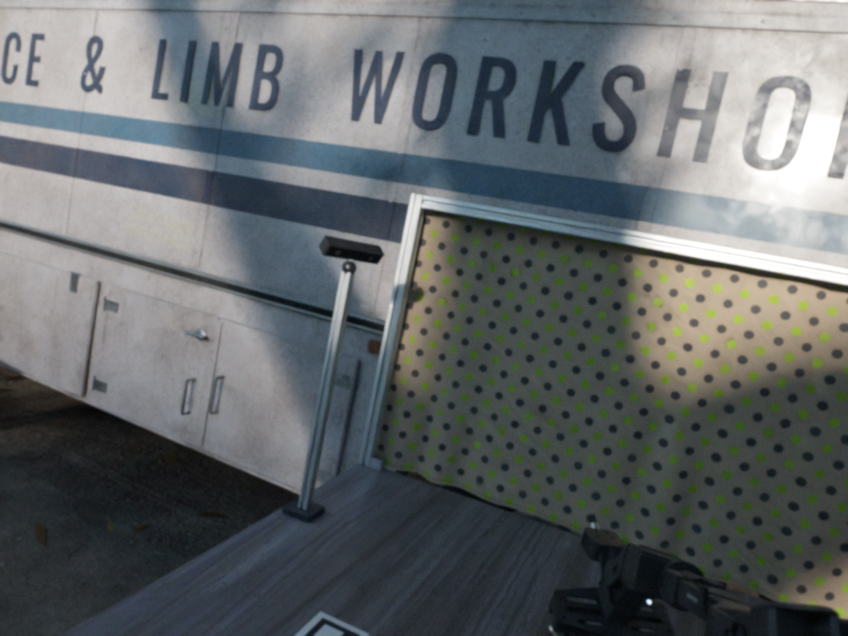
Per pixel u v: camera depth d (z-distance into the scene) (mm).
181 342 2028
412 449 1457
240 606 833
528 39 1540
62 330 2281
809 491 1142
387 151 1715
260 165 1902
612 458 1279
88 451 2804
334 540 1065
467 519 1262
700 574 575
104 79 2188
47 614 1708
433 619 894
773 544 1175
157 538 2210
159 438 3127
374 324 1721
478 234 1373
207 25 1980
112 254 2159
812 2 1282
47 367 2323
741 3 1338
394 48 1698
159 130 2079
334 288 1798
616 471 1278
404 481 1397
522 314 1343
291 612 843
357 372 1770
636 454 1268
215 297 1990
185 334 2020
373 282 1740
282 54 1853
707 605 473
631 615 694
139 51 2111
